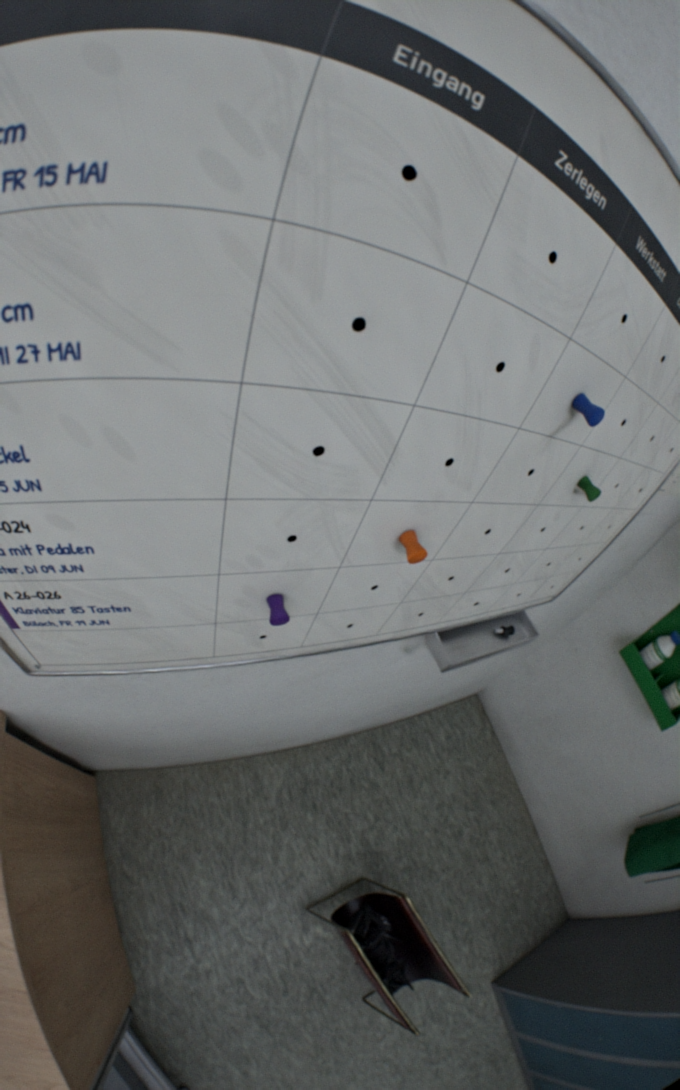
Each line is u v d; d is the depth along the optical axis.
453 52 0.063
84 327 0.129
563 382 0.229
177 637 0.344
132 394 0.161
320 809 1.064
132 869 0.752
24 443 0.156
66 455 0.172
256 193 0.110
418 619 0.480
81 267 0.109
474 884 0.908
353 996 0.560
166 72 0.059
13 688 0.399
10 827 0.352
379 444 0.232
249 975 0.581
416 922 0.605
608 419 0.277
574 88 0.067
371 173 0.111
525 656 1.252
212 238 0.120
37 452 0.163
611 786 0.834
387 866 0.945
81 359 0.139
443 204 0.126
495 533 0.366
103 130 0.070
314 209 0.120
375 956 0.634
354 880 0.893
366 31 0.056
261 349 0.165
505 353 0.200
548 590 0.596
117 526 0.220
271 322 0.156
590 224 0.135
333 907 0.811
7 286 0.100
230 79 0.068
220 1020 0.427
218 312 0.145
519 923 0.772
